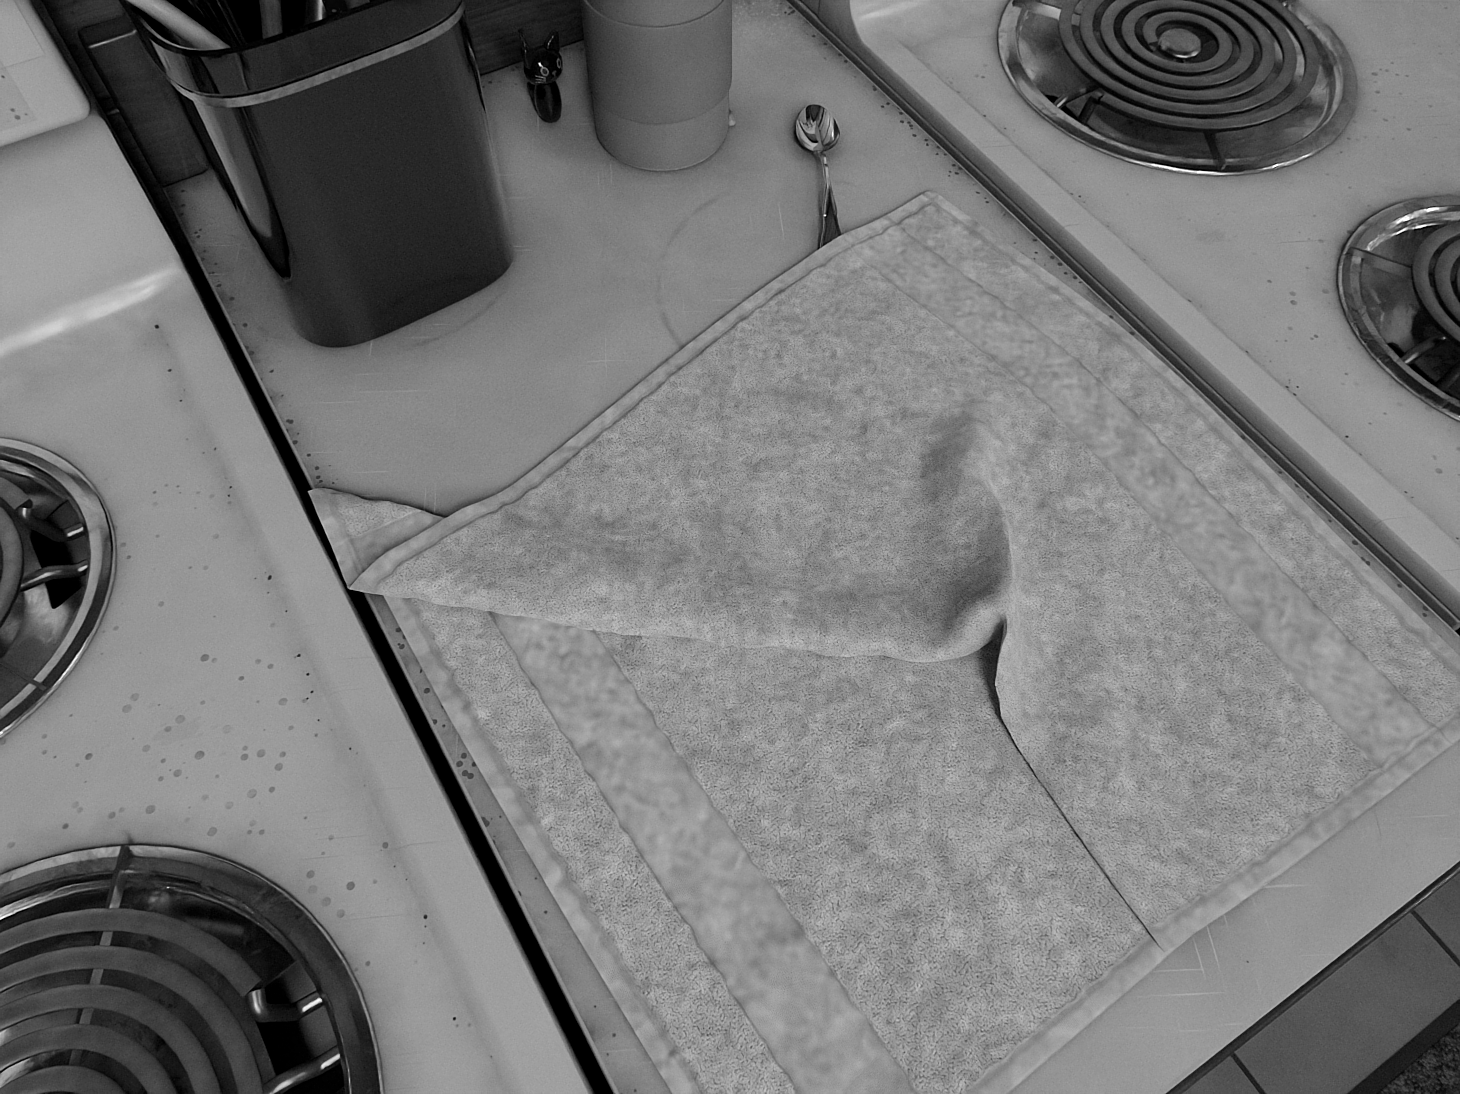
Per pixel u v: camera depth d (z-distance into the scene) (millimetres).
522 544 525
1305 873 461
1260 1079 1236
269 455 551
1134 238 648
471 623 515
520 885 455
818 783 477
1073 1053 424
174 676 494
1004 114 706
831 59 745
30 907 447
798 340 609
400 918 440
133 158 669
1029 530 546
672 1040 422
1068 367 602
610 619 507
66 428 565
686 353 603
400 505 541
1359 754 487
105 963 416
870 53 733
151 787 467
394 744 472
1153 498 557
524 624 515
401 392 589
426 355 603
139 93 620
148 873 445
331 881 448
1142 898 445
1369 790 478
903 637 500
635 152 671
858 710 495
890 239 652
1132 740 485
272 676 495
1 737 477
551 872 455
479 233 594
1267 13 743
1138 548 541
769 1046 422
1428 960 1306
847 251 641
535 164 686
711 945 441
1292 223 657
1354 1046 1256
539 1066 408
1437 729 494
